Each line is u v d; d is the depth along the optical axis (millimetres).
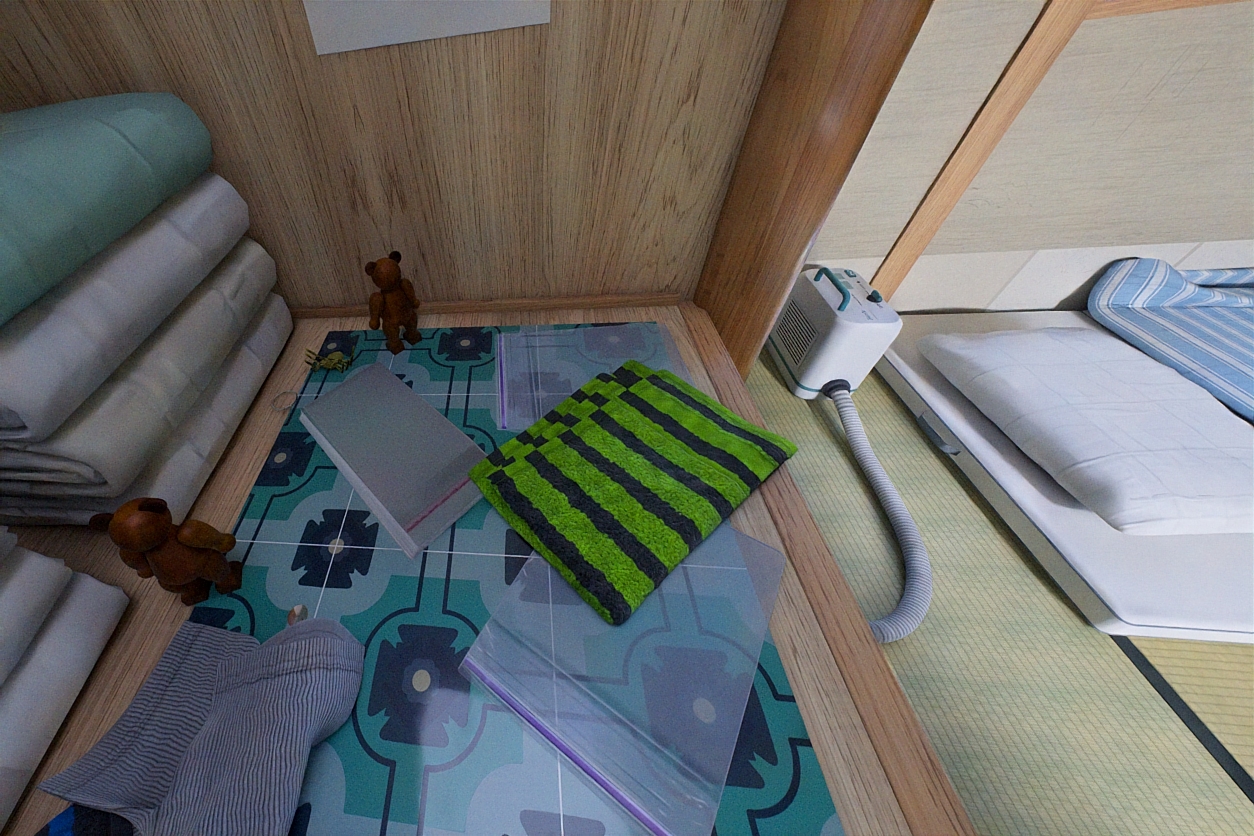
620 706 266
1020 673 841
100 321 307
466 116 423
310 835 242
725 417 395
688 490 336
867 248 1357
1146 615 821
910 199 1247
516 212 484
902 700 252
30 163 274
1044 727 785
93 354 301
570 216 481
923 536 1037
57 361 281
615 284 534
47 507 384
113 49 416
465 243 517
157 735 279
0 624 259
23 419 268
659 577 301
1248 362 1098
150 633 332
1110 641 859
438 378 493
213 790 229
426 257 536
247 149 468
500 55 386
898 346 1366
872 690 257
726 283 491
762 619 289
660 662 279
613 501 337
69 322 289
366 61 400
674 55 373
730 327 531
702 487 338
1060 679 828
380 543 360
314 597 335
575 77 392
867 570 1000
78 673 297
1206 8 926
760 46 363
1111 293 1299
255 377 487
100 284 312
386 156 457
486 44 382
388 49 392
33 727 270
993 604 925
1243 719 763
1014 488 1017
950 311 1474
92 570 376
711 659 277
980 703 818
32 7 399
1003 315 1408
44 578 283
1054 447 983
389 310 491
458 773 253
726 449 361
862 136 381
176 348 373
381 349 543
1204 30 949
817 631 282
